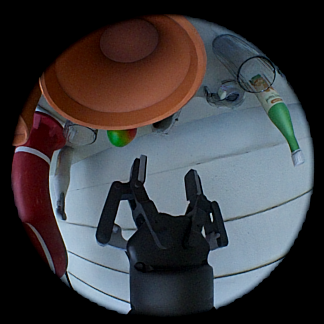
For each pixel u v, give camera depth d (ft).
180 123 1.209
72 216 1.609
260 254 0.696
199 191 0.526
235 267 0.751
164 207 1.146
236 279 0.686
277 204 0.772
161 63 0.472
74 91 0.380
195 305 0.173
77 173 1.780
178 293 0.196
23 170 0.590
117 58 0.531
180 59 0.346
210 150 1.137
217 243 0.426
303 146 0.725
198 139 1.202
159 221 0.365
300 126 0.775
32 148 0.679
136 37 0.424
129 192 0.420
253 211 0.854
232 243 0.833
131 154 1.444
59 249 0.564
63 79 0.304
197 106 1.005
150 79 0.511
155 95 0.486
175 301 0.181
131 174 0.473
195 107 1.016
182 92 0.404
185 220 0.421
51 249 0.473
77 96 0.402
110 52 0.482
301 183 0.688
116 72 0.538
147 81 0.517
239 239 0.820
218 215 0.484
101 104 0.483
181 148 1.244
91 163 1.684
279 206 0.742
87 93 0.439
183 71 0.374
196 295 0.194
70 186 1.799
